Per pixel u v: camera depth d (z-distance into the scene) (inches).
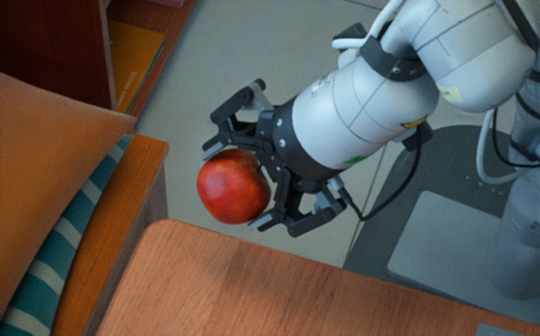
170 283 52.02
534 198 65.34
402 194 75.84
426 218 74.47
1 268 58.75
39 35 78.91
